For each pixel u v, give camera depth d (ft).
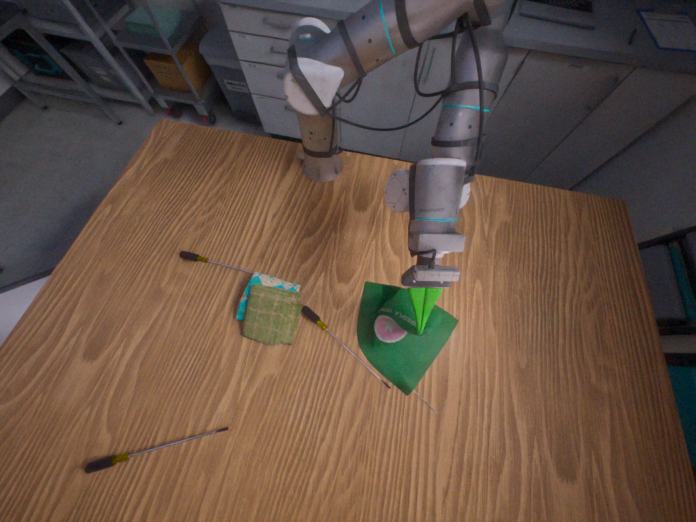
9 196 5.965
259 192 3.010
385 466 2.026
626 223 2.917
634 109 4.027
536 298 2.566
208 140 3.309
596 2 3.891
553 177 5.552
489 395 2.228
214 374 2.262
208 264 2.657
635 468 2.044
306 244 2.760
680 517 1.932
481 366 2.317
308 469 2.012
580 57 3.603
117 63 6.104
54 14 5.392
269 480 1.983
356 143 5.980
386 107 4.981
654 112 4.000
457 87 1.687
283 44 4.372
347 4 3.774
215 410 2.157
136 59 6.515
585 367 2.326
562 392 2.245
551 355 2.361
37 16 5.533
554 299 2.565
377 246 2.762
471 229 2.859
